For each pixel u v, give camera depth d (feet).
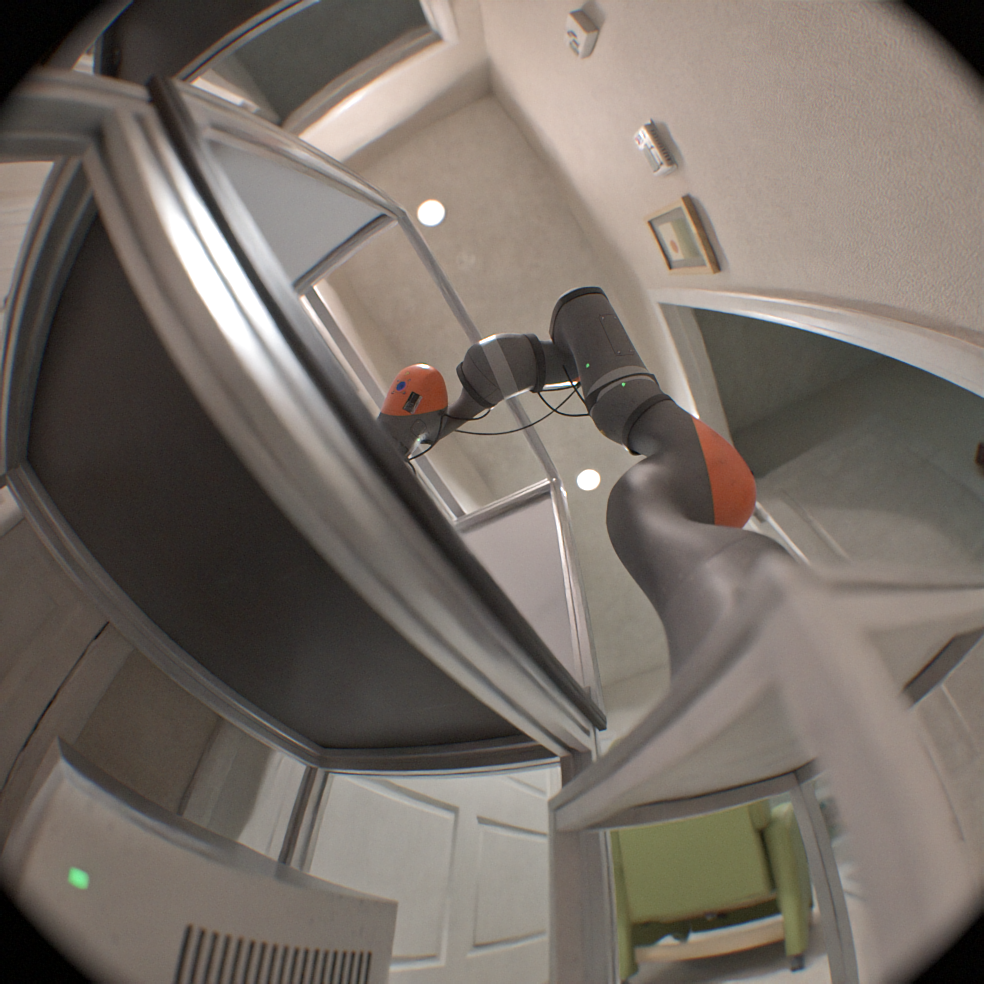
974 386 0.588
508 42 2.121
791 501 4.567
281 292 0.581
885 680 0.206
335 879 1.523
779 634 0.326
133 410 0.676
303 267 2.198
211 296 0.438
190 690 1.334
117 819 0.253
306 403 0.622
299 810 1.486
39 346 0.498
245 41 0.560
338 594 0.980
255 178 0.924
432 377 2.340
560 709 1.192
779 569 0.354
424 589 0.740
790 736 0.655
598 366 1.948
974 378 0.570
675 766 0.454
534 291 6.058
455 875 2.357
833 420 5.591
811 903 1.719
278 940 0.323
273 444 0.605
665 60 1.026
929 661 0.551
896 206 0.572
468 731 1.455
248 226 0.513
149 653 1.169
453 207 5.242
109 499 0.851
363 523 0.651
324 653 1.166
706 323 6.099
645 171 2.298
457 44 2.373
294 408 0.575
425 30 2.056
